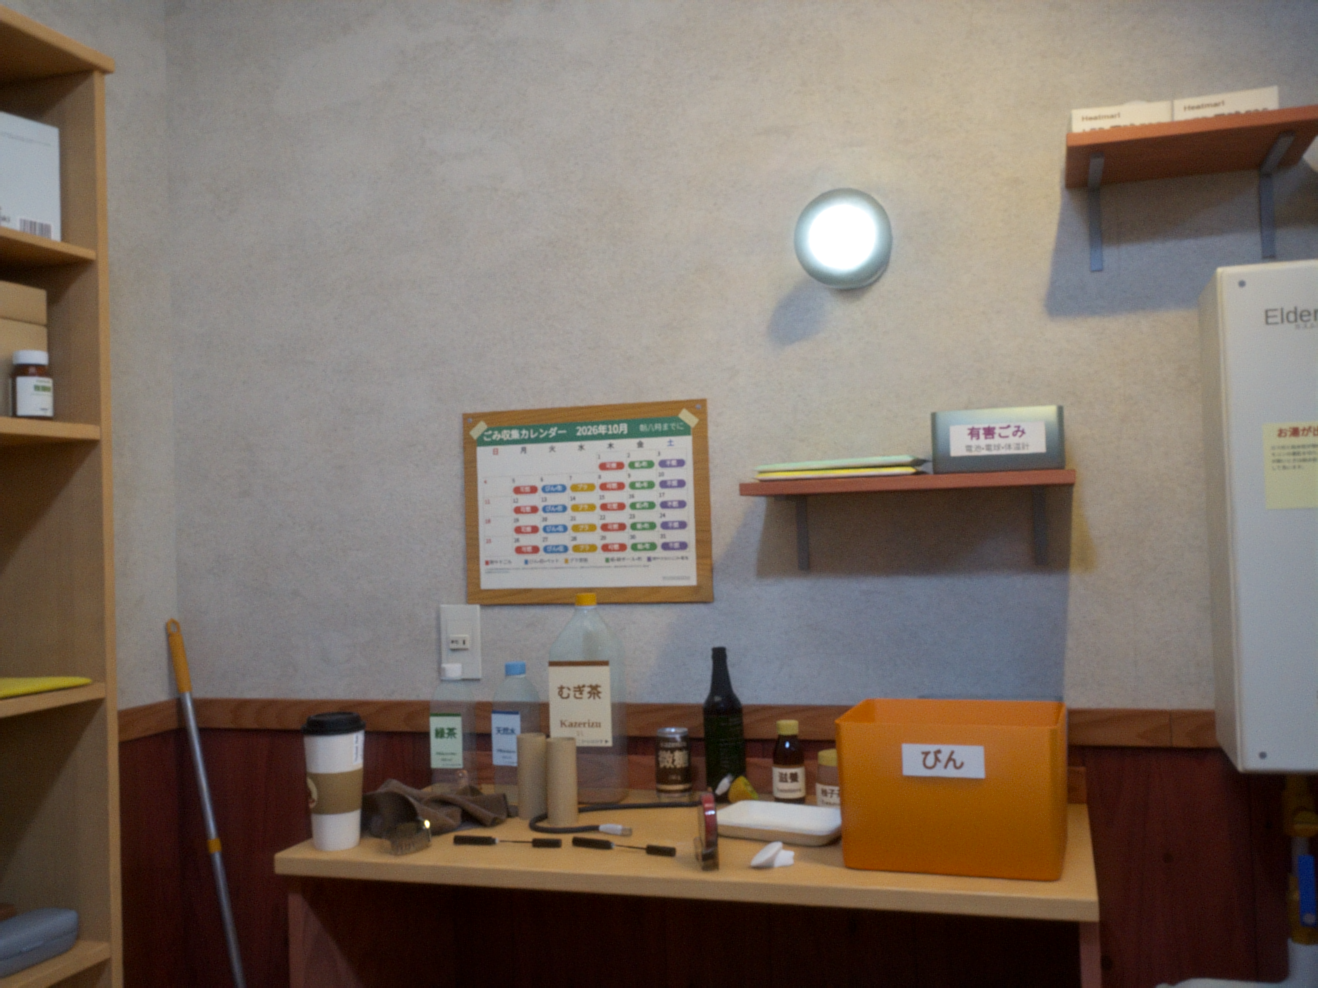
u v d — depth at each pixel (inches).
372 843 65.43
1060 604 70.47
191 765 86.64
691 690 76.63
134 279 84.67
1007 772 55.24
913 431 72.99
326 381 84.38
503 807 69.15
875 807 57.23
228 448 86.54
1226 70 68.41
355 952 69.37
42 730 63.30
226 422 86.62
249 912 85.10
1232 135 61.50
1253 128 60.47
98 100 63.17
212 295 87.12
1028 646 70.93
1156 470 69.12
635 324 78.07
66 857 62.75
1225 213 68.31
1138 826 68.80
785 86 75.54
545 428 79.38
